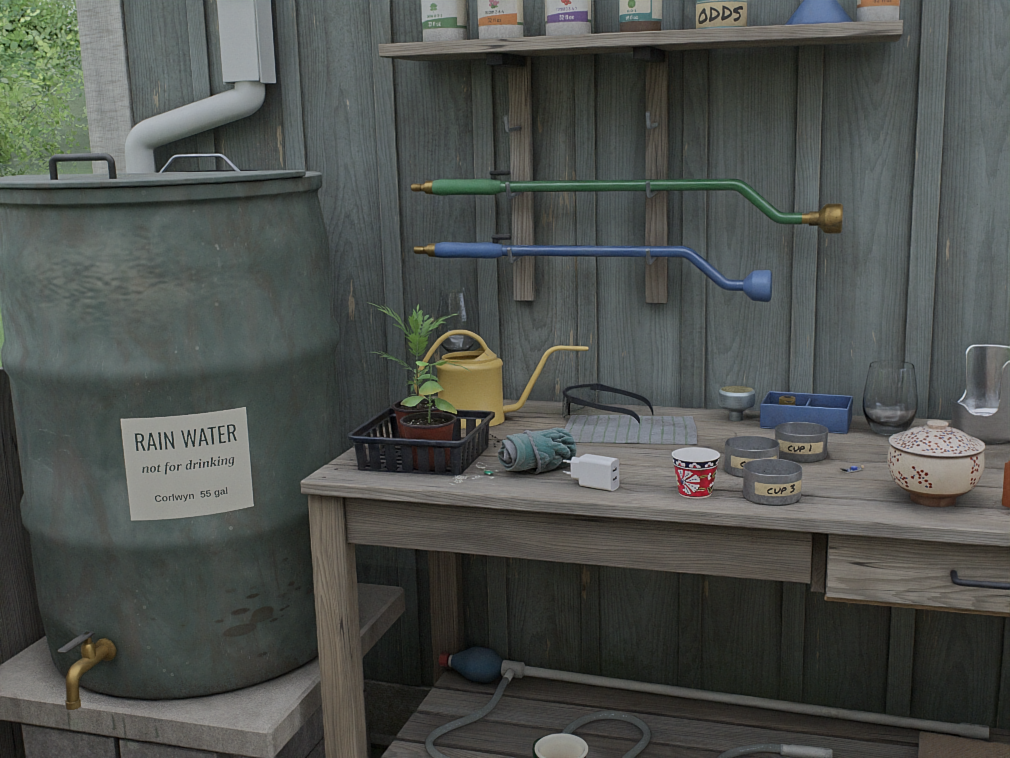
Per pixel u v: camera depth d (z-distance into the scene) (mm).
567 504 1675
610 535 1699
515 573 2403
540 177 2201
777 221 2009
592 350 2239
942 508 1596
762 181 2083
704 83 2067
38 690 1984
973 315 2029
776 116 2051
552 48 1933
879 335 2084
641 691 2254
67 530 1876
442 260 2297
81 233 1758
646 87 2074
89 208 1752
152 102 2408
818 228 2073
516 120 2157
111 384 1788
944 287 2033
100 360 1788
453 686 2335
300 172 1898
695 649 2315
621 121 2133
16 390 1910
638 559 1694
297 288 1916
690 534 1662
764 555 1637
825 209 1971
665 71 2058
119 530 1850
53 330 1802
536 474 1800
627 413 2044
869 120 2008
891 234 2039
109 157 1777
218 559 1888
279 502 1935
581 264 2207
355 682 1889
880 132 2007
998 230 1986
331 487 1785
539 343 2276
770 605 2257
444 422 1838
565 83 2147
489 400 2077
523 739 2127
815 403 2081
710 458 1693
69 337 1794
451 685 2339
